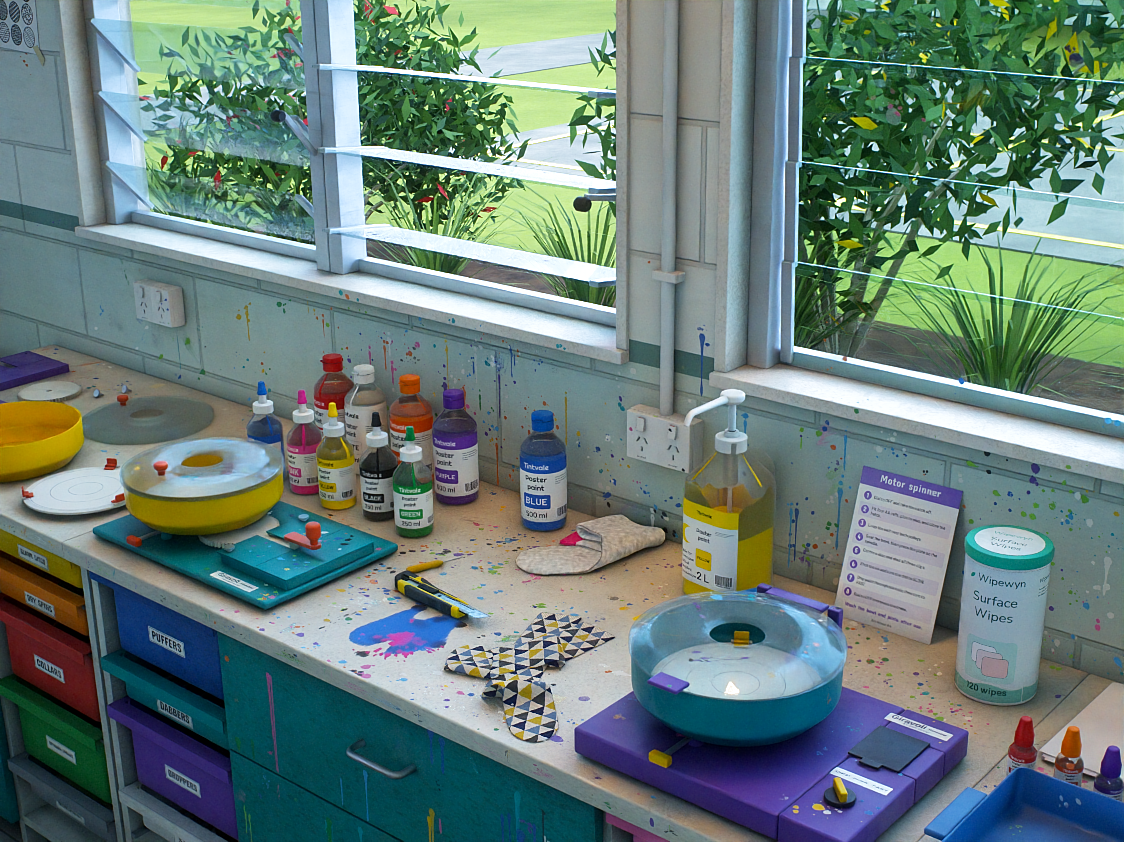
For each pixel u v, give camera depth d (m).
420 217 7.185
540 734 1.828
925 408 2.047
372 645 2.049
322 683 2.060
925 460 2.031
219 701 2.458
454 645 2.047
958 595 2.054
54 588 2.518
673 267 2.200
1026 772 1.660
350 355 2.739
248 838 2.297
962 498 2.011
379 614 2.135
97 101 3.112
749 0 2.047
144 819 2.554
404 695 1.924
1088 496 1.894
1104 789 1.643
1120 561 1.889
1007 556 1.817
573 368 2.397
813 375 2.185
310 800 2.158
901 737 1.735
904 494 2.058
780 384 2.148
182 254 2.952
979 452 1.976
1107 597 1.913
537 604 2.158
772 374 2.191
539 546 2.343
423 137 6.816
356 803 2.086
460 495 2.488
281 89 6.316
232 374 2.986
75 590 2.660
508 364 2.488
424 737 1.946
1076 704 1.881
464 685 1.946
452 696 1.920
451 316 2.514
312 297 2.764
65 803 2.678
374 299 2.626
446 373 2.589
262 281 2.846
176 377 3.114
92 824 2.685
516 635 2.072
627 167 2.215
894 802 1.628
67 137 3.138
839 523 2.149
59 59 3.081
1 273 3.459
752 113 2.110
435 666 1.993
